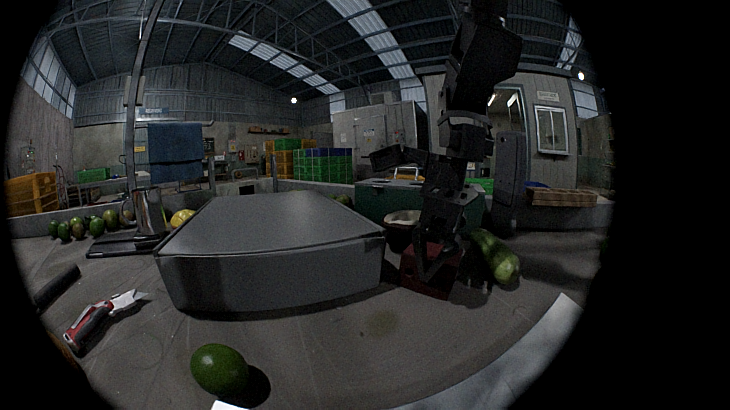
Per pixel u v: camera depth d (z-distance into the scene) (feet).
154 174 1.675
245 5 12.687
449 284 0.503
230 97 26.262
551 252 0.371
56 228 0.516
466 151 0.449
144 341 0.280
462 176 0.513
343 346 0.414
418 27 13.157
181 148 1.852
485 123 0.455
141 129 16.793
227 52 20.911
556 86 2.932
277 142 15.447
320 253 0.611
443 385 0.168
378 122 17.926
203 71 22.021
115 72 12.567
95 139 12.074
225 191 2.235
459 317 0.395
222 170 25.873
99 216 1.058
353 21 14.717
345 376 0.298
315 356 0.381
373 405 0.183
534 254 0.469
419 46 16.038
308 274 0.609
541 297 0.206
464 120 8.397
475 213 0.877
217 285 0.535
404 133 16.259
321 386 0.270
